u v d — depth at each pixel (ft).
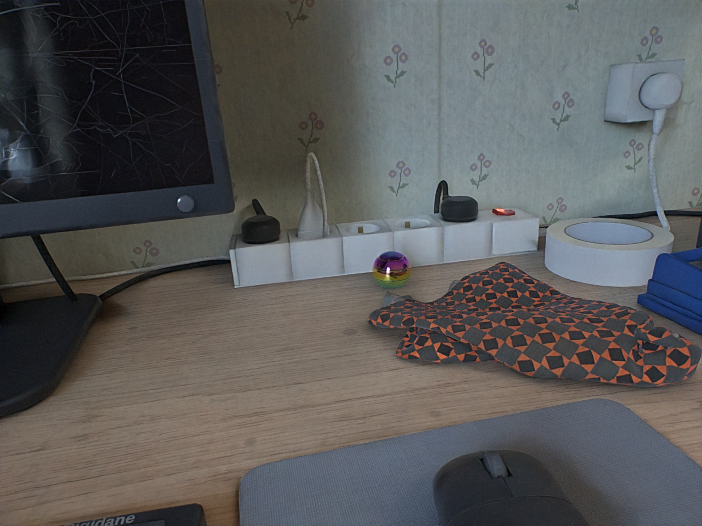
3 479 0.959
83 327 1.448
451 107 2.035
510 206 2.218
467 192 2.164
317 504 0.832
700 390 1.079
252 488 0.874
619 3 2.014
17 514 0.877
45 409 1.158
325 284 1.748
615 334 1.133
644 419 1.002
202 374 1.251
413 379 1.174
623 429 0.959
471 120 2.066
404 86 1.978
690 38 2.107
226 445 1.001
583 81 2.091
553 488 0.693
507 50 1.999
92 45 1.130
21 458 1.009
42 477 0.955
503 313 1.254
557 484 0.716
